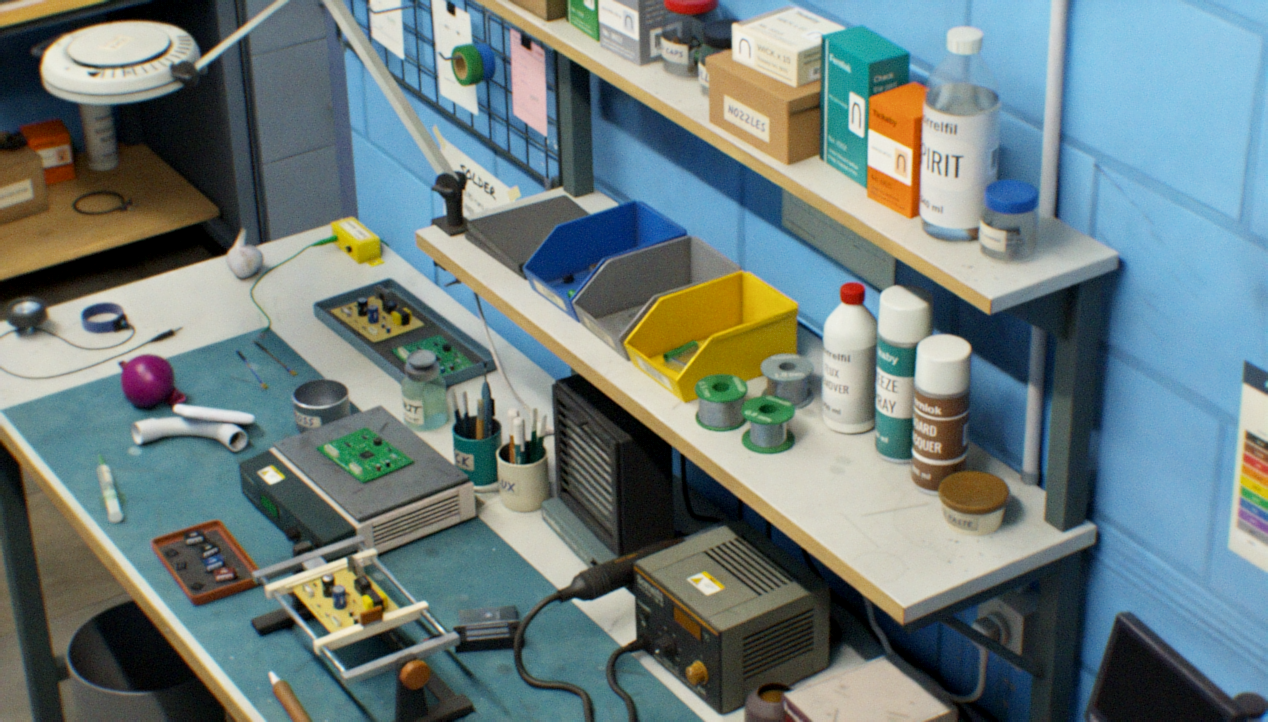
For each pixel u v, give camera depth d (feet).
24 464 11.401
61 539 15.333
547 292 9.989
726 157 10.018
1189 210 7.812
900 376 8.792
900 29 8.797
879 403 8.907
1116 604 8.716
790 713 9.165
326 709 9.689
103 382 11.857
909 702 9.134
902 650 9.996
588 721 9.542
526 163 11.492
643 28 9.364
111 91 11.038
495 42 11.407
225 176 17.666
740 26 8.770
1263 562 7.984
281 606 10.277
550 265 10.140
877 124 8.288
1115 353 8.328
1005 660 9.137
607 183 10.906
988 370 8.956
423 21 11.968
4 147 17.708
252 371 11.894
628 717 9.573
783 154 8.677
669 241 9.944
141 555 10.615
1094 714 7.626
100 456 11.227
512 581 10.392
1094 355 8.278
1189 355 8.009
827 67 8.504
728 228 10.168
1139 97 7.844
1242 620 8.169
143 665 13.267
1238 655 8.237
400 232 12.901
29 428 11.517
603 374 9.561
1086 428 8.411
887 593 8.306
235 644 10.061
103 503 10.965
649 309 9.577
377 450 10.845
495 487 10.960
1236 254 7.685
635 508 10.220
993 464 8.955
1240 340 7.784
